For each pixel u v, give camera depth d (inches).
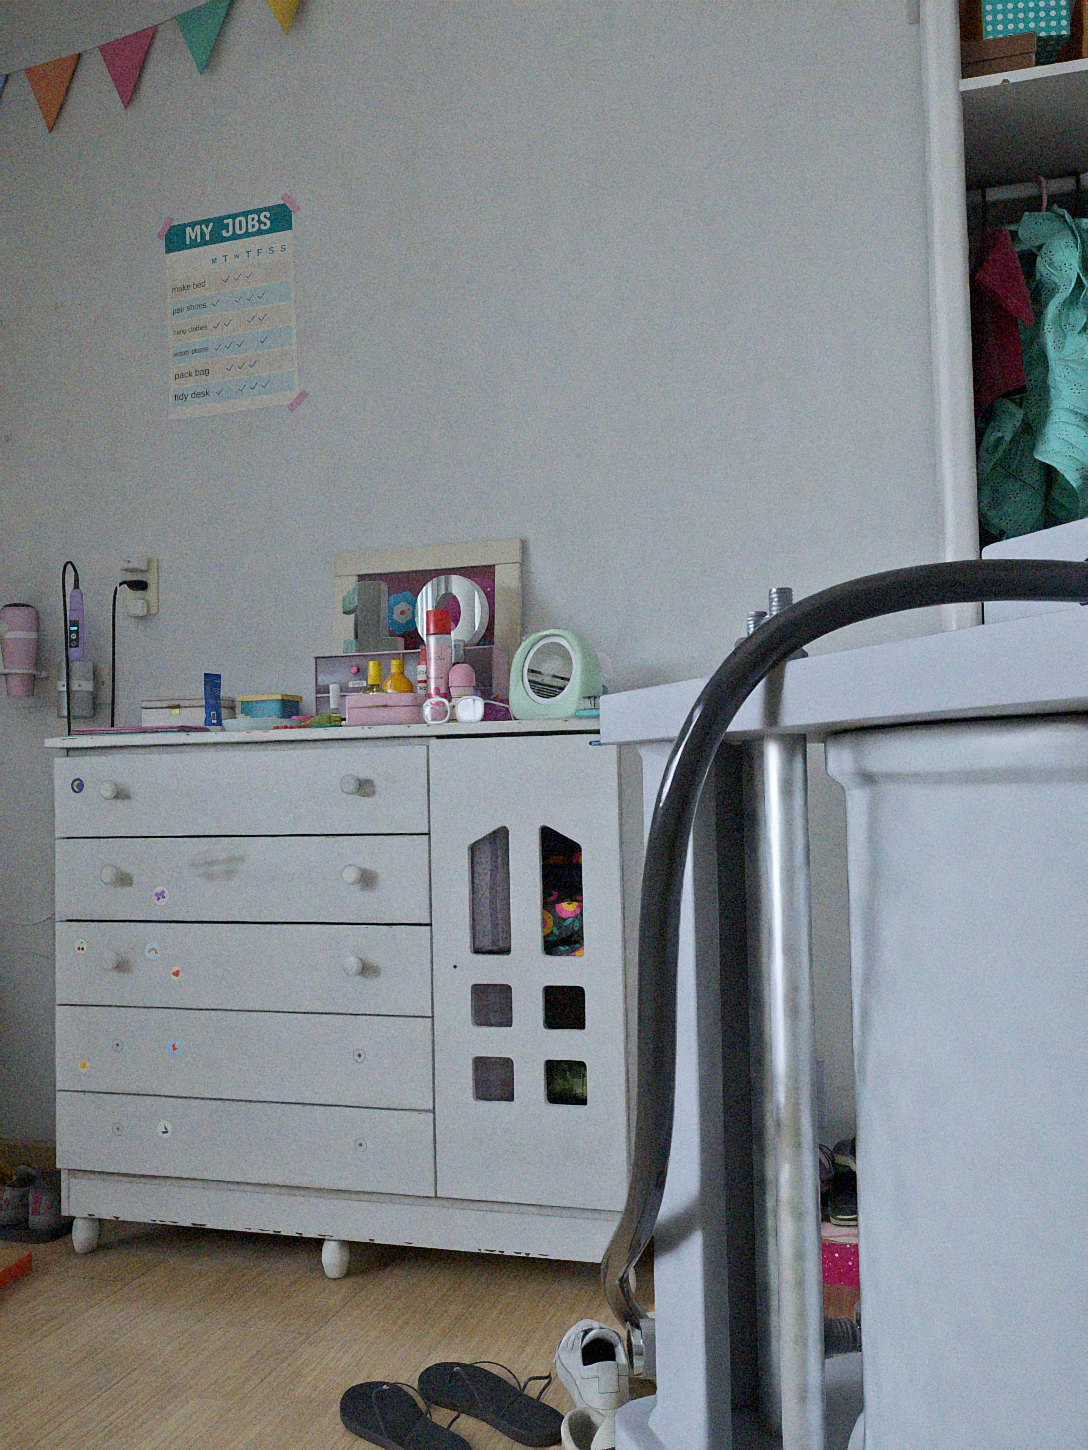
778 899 21.19
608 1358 67.48
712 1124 22.63
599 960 75.94
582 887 84.06
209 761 84.06
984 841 16.90
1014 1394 16.42
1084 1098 15.67
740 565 90.62
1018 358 71.03
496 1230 77.88
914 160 88.21
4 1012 107.07
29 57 110.09
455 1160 78.07
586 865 76.40
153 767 85.27
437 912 79.03
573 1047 76.20
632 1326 27.08
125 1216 85.38
